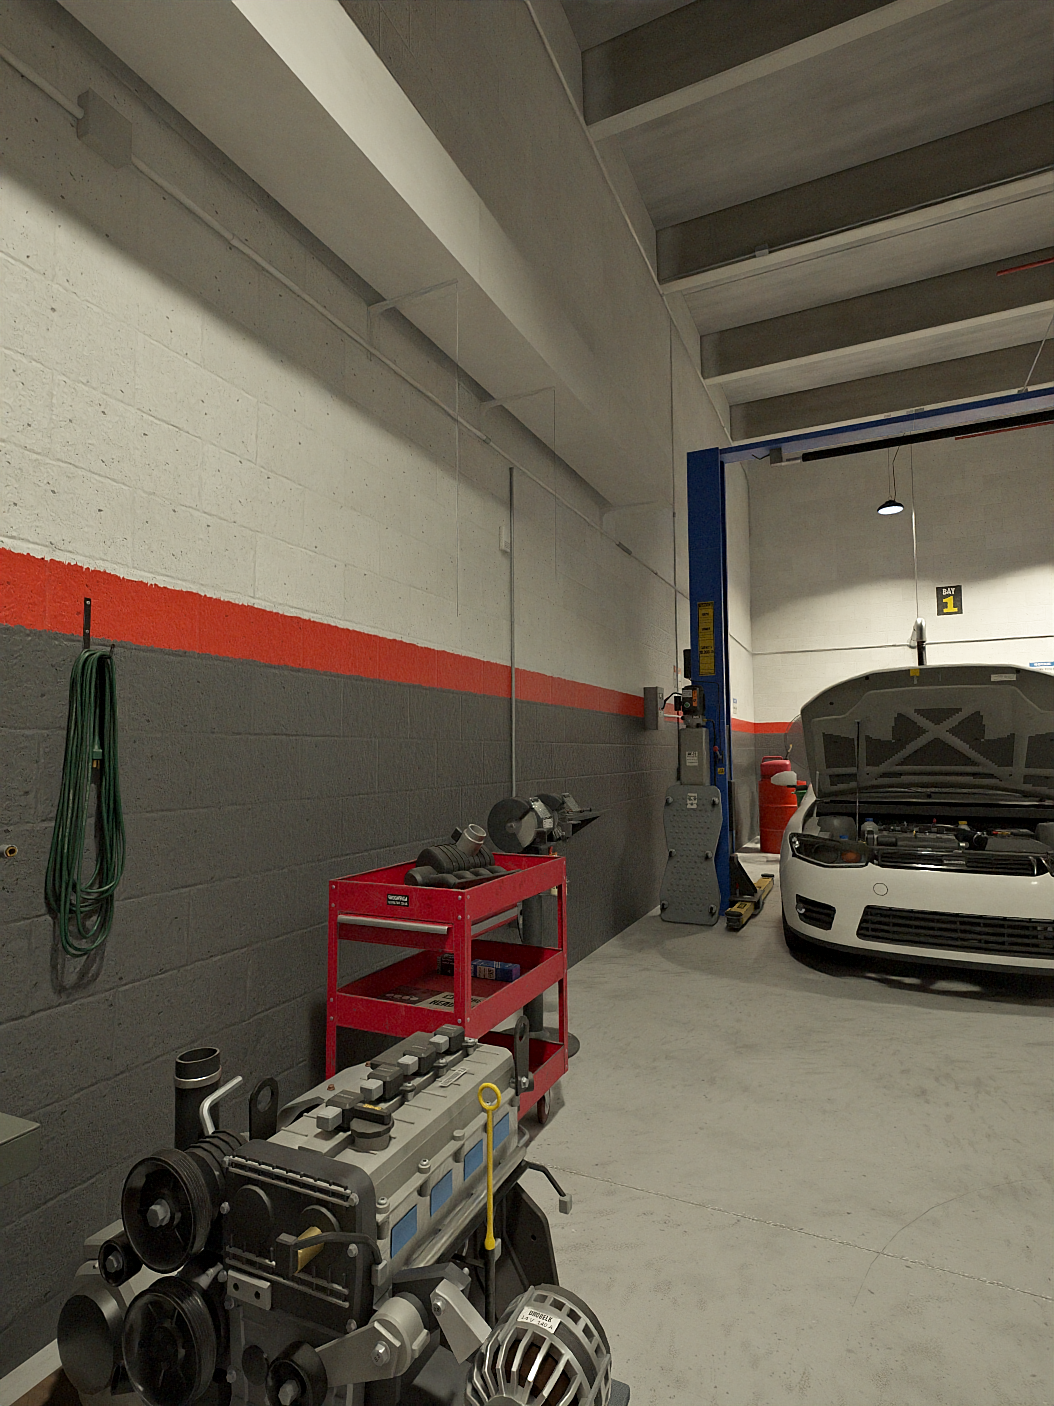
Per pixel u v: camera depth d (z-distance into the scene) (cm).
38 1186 162.4
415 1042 127.7
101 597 179.2
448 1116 108.9
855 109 557.9
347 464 265.3
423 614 306.5
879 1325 166.6
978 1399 148.7
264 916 222.2
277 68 183.8
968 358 901.2
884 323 770.6
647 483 465.0
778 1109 264.0
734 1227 199.4
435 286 267.4
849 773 486.3
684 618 733.7
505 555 377.6
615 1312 169.9
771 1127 251.5
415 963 258.0
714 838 553.4
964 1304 173.1
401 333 299.8
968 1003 374.7
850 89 541.5
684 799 571.7
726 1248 191.2
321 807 246.3
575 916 445.6
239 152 208.8
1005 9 488.4
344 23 203.7
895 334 766.5
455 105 347.8
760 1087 281.0
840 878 397.5
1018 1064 302.8
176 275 202.8
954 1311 171.0
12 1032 158.3
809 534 1109.0
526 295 304.0
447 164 250.5
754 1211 206.3
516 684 383.8
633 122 505.3
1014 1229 199.8
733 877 588.9
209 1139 103.8
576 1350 83.7
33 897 162.8
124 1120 180.3
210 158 215.3
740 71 469.9
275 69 184.0
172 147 203.7
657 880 610.9
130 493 187.3
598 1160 231.5
